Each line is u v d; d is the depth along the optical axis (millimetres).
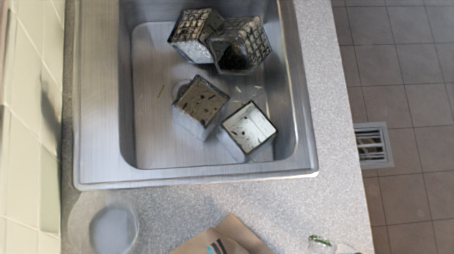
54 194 917
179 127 1231
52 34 970
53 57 970
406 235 1916
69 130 1010
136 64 1276
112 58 1067
